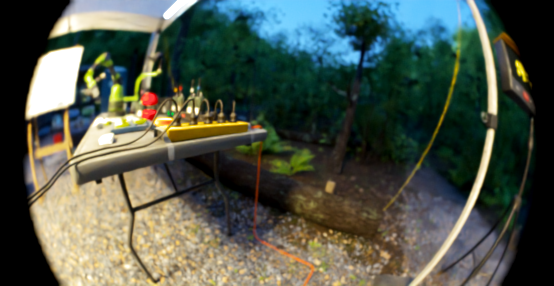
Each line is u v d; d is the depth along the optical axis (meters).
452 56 2.750
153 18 1.144
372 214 0.966
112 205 0.807
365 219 0.958
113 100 0.678
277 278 0.696
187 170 1.790
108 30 7.003
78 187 0.669
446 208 1.355
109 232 0.562
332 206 1.077
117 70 3.227
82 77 1.992
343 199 1.115
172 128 0.375
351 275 0.701
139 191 1.142
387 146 2.788
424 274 0.376
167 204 1.109
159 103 0.967
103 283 0.217
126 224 0.722
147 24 1.155
